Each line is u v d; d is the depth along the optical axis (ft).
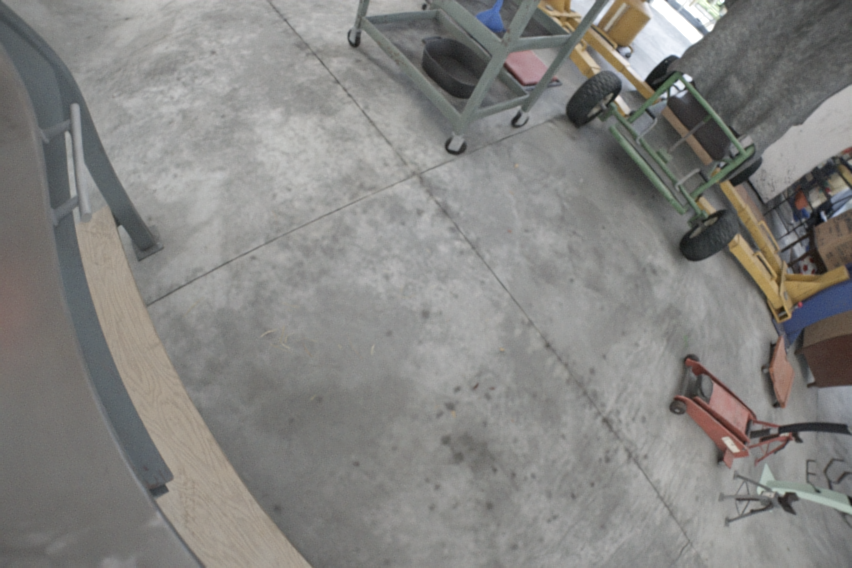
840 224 5.657
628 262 4.964
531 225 4.604
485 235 4.283
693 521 3.495
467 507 2.926
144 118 3.432
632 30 7.668
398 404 3.149
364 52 5.061
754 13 3.732
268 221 3.470
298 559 1.807
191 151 3.486
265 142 3.840
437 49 4.689
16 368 0.339
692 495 3.669
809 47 3.598
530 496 3.134
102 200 2.904
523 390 3.597
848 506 3.336
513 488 3.124
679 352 4.592
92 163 1.757
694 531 3.428
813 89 3.558
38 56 0.895
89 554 0.294
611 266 4.800
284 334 3.081
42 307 0.383
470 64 4.828
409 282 3.700
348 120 4.365
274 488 2.518
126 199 2.281
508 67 5.536
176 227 3.116
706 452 4.034
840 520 4.442
